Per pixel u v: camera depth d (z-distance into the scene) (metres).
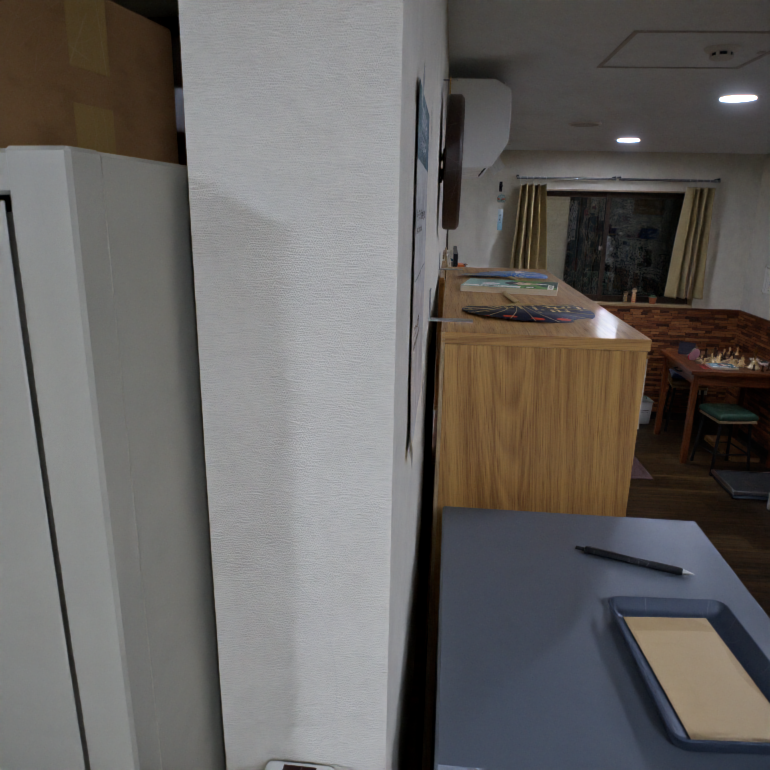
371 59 0.329
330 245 0.357
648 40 1.764
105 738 0.343
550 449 0.965
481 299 1.274
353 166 0.345
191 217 0.362
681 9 1.488
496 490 0.993
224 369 0.384
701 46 1.811
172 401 0.372
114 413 0.307
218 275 0.369
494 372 0.942
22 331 0.292
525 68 2.164
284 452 0.395
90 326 0.282
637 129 3.694
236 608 0.430
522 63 2.090
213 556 0.421
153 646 0.360
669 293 5.293
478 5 1.499
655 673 0.594
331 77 0.334
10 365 0.289
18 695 0.342
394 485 0.415
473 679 0.591
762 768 0.497
